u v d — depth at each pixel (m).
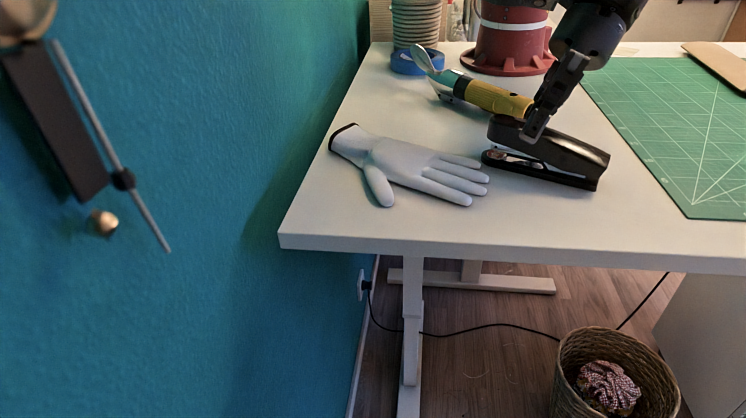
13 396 0.212
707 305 1.161
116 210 0.277
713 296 1.139
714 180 0.495
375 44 1.055
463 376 1.389
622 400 1.050
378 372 1.410
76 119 0.220
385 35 1.097
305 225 0.452
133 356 0.301
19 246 0.212
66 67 0.209
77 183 0.222
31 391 0.222
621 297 1.647
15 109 0.206
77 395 0.253
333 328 0.998
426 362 1.436
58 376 0.239
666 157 0.542
